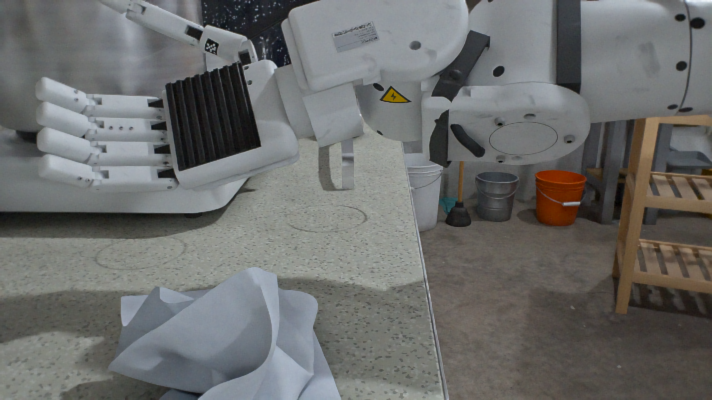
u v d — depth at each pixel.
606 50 0.341
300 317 0.326
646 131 1.945
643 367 1.834
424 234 2.955
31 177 0.521
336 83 0.341
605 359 1.877
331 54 0.344
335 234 0.518
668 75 0.335
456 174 3.477
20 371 0.319
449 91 0.343
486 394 1.706
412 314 0.379
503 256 2.682
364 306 0.390
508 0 0.369
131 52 0.530
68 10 0.499
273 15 0.818
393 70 0.338
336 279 0.430
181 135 0.383
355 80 0.349
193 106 0.390
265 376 0.274
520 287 2.376
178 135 0.382
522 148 0.378
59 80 0.517
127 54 0.529
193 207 0.526
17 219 0.559
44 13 0.498
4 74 0.527
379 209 0.585
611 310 2.188
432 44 0.338
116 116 0.397
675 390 1.721
